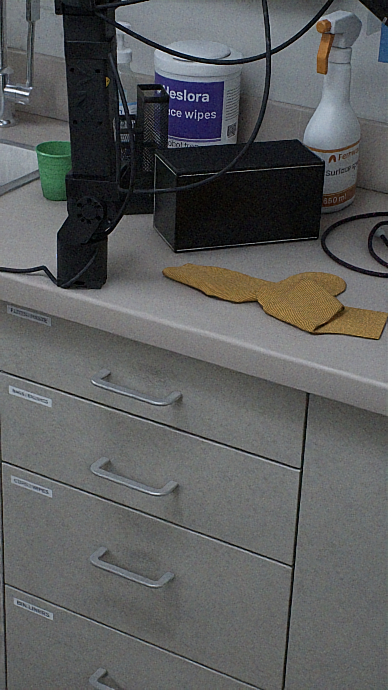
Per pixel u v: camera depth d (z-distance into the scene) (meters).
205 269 1.729
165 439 1.713
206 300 1.665
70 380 1.758
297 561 1.677
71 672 1.961
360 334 1.591
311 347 1.563
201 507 1.724
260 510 1.677
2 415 1.844
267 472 1.651
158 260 1.769
